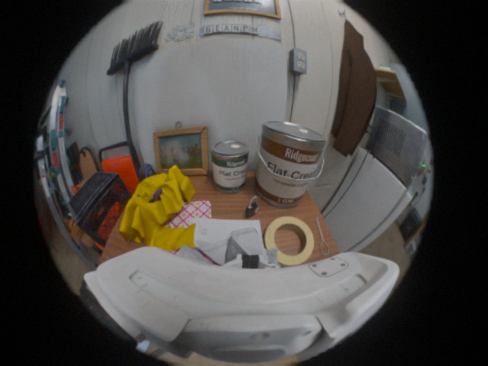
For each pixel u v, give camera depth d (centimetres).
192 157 38.2
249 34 20.4
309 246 16.6
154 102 30.4
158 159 37.3
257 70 27.2
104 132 36.0
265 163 23.9
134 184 47.6
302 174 21.7
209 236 19.7
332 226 63.9
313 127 41.7
